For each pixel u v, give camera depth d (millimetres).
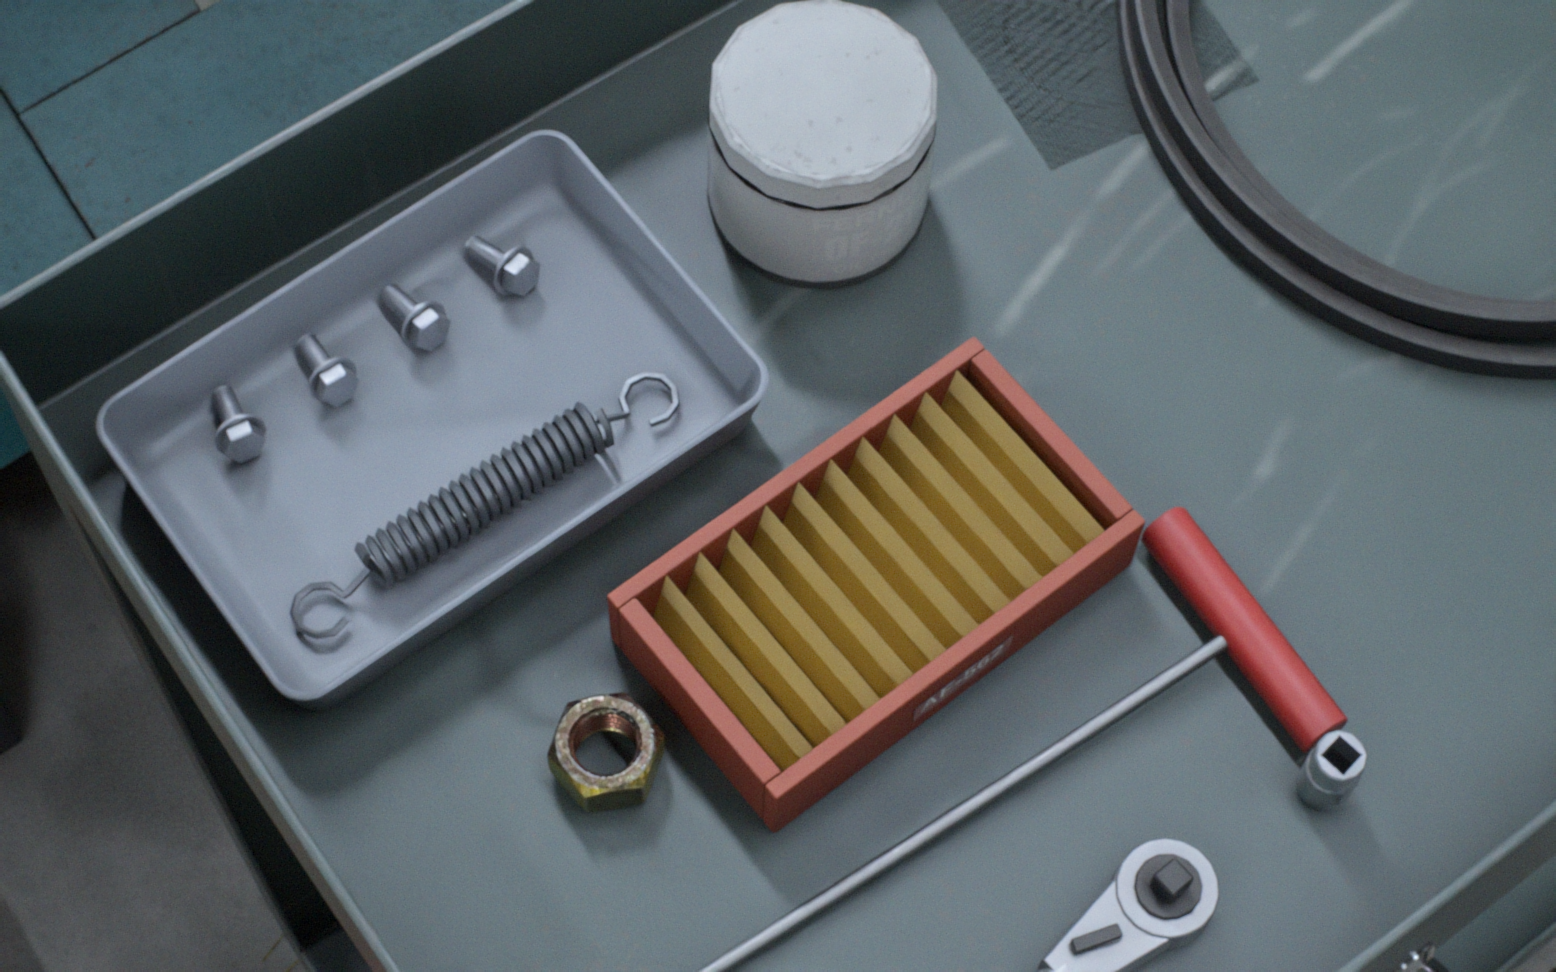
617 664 856
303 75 1272
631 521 878
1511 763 847
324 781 836
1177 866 804
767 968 814
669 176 935
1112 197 935
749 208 884
